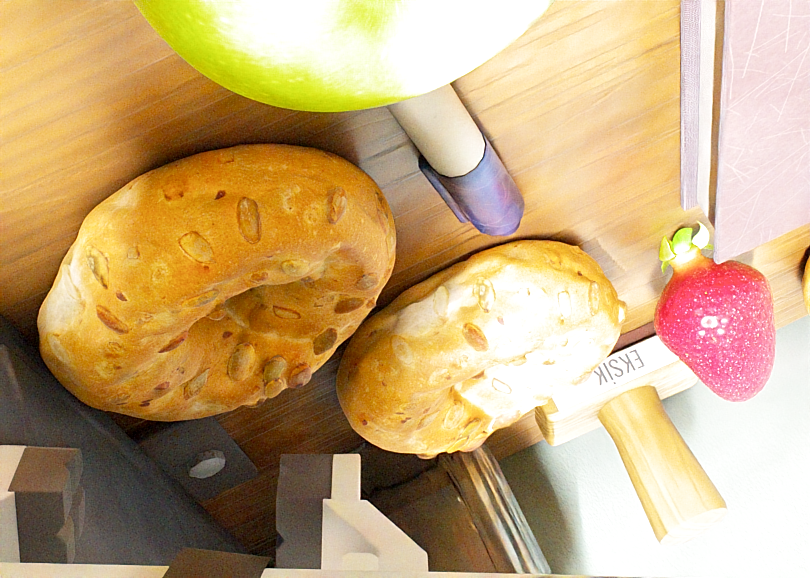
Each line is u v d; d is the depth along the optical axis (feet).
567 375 1.427
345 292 1.104
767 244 1.576
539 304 1.285
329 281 1.091
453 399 1.424
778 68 1.098
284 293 1.124
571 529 1.775
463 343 1.284
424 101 1.001
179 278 0.982
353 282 1.086
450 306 1.289
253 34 0.618
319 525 0.805
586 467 1.806
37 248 1.039
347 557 0.741
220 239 0.982
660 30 1.132
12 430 1.010
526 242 1.315
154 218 0.975
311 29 0.617
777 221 1.339
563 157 1.237
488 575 0.695
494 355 1.292
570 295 1.304
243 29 0.616
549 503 1.794
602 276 1.361
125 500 1.192
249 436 1.450
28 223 1.011
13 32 0.851
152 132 0.982
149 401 1.117
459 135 1.059
